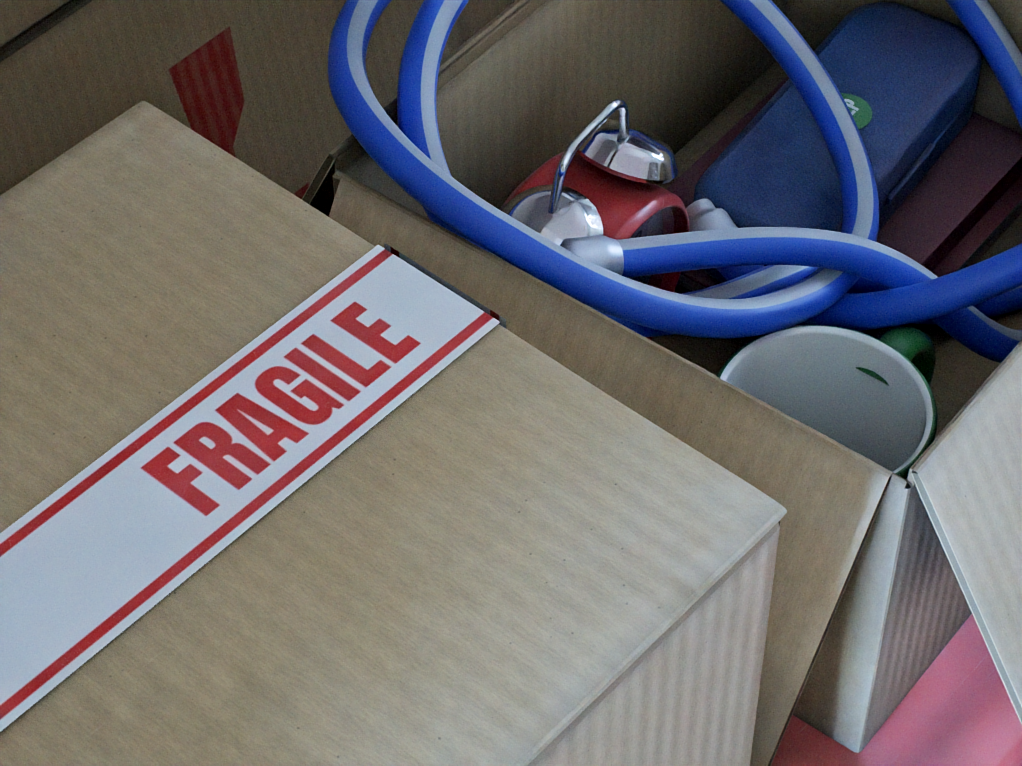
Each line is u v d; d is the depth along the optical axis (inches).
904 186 38.58
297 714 23.23
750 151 38.16
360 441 25.62
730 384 30.41
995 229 40.06
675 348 38.91
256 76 44.66
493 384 26.18
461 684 23.48
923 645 33.77
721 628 25.46
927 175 40.09
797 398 34.77
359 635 23.88
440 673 23.57
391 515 24.93
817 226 37.00
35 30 40.61
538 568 24.46
